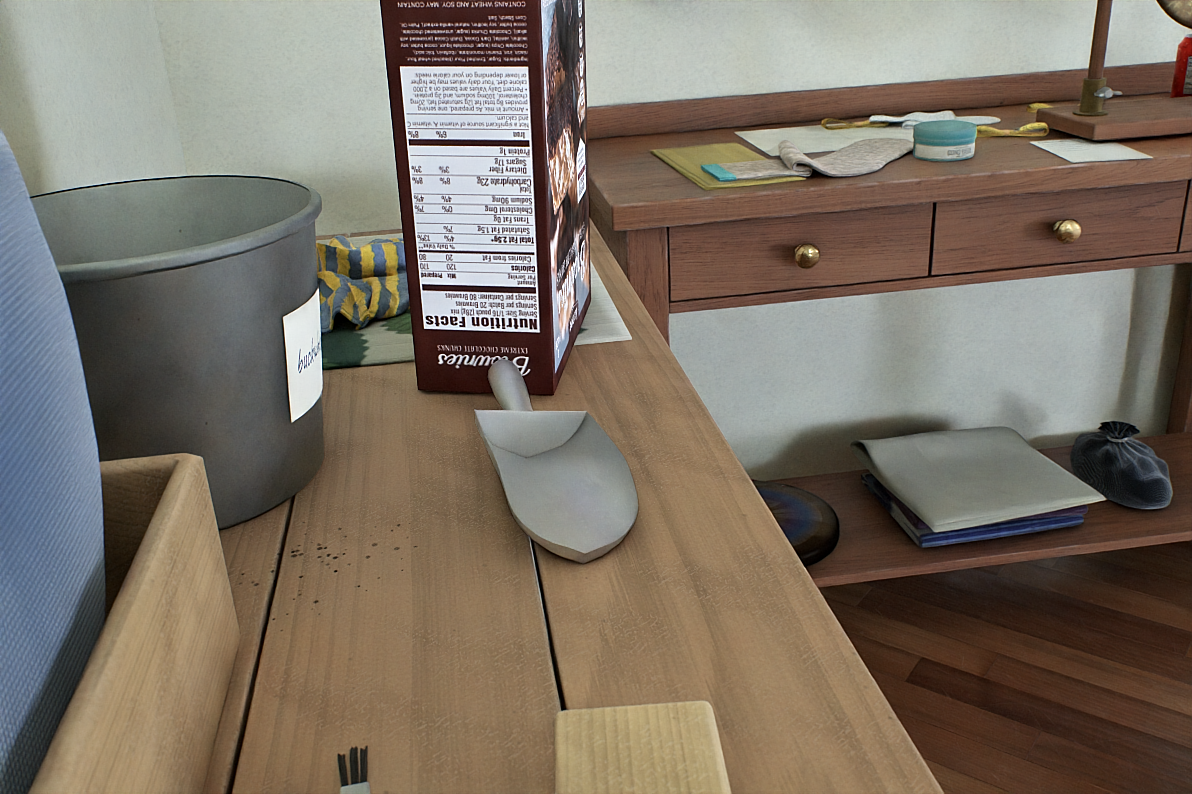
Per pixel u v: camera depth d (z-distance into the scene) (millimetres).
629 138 1801
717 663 494
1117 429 1957
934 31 1862
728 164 1527
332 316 913
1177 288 2123
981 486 1861
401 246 1062
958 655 1807
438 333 773
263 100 1746
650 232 1428
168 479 485
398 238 1155
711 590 547
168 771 392
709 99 1816
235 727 471
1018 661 1786
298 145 1780
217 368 585
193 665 438
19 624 326
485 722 465
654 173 1544
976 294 2064
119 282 541
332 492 664
